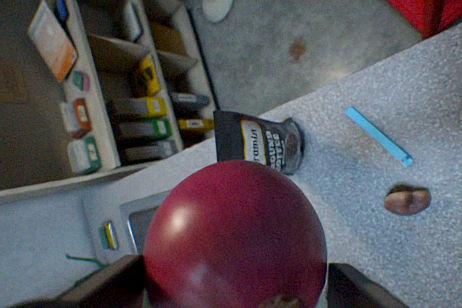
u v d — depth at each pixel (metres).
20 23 1.157
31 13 1.204
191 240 0.072
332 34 1.202
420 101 0.325
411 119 0.334
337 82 0.386
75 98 1.133
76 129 1.049
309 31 1.268
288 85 1.381
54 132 1.142
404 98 0.335
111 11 1.551
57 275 1.025
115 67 1.409
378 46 1.092
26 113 1.081
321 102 0.406
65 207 1.107
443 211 0.327
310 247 0.078
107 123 0.993
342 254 0.419
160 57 1.446
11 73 1.077
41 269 0.992
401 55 0.331
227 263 0.068
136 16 1.365
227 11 1.538
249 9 1.466
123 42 1.225
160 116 1.353
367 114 0.366
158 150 1.256
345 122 0.387
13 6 1.154
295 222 0.078
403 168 0.347
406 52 0.327
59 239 1.061
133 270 0.082
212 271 0.068
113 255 1.014
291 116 0.442
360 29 1.125
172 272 0.072
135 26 1.347
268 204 0.077
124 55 1.321
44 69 1.181
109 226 0.961
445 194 0.323
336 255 0.426
